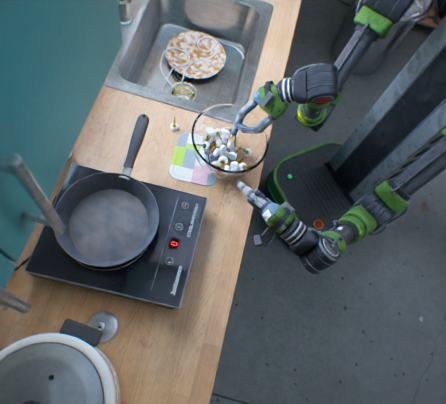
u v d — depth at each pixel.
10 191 0.414
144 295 0.916
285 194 1.881
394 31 2.247
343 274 2.036
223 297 0.996
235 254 1.045
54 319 0.925
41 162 0.465
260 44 1.347
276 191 1.909
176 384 0.905
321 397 1.791
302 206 1.867
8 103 0.367
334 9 2.809
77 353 0.745
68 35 0.445
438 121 1.325
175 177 1.108
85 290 0.959
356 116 2.458
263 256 2.015
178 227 0.991
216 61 1.501
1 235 0.422
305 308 1.939
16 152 0.404
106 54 0.575
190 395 0.901
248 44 1.520
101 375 0.744
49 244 0.933
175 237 0.981
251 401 1.746
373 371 1.867
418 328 1.978
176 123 1.183
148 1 1.357
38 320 0.920
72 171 1.014
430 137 1.375
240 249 1.052
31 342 0.751
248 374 1.787
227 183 1.126
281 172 1.926
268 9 1.419
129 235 0.962
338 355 1.873
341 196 1.917
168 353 0.928
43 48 0.400
